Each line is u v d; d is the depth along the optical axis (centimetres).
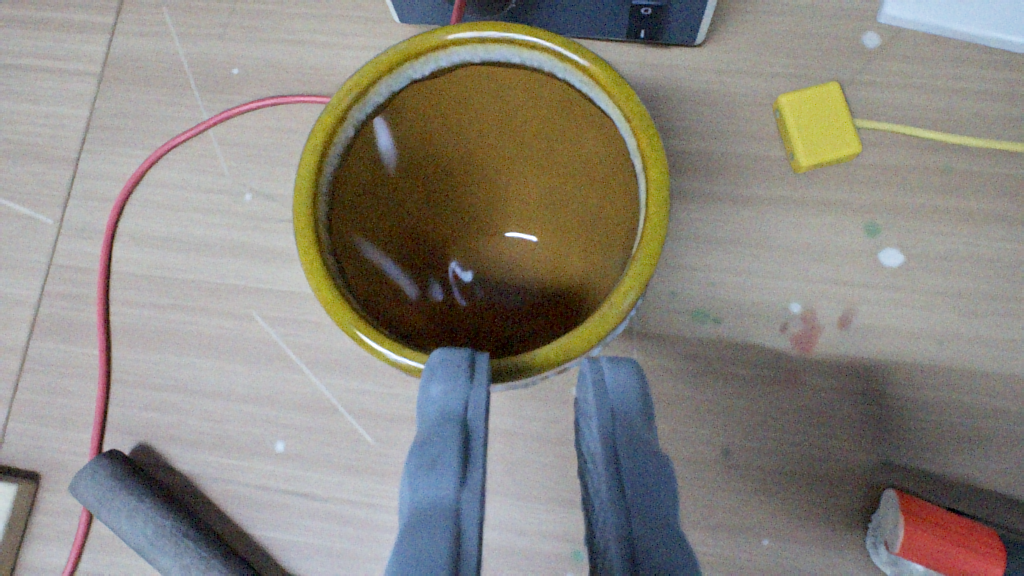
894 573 22.3
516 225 26.3
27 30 31.4
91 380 27.6
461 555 10.3
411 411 26.3
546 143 22.4
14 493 25.8
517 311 25.8
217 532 26.0
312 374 27.0
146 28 30.9
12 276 28.9
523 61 18.4
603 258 22.9
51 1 31.6
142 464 26.7
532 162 23.7
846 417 25.1
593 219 23.4
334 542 25.5
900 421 24.9
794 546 24.3
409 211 23.2
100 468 24.8
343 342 27.1
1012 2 27.1
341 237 18.9
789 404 25.3
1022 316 25.3
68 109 30.4
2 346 28.2
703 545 24.5
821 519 24.4
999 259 25.8
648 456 12.2
